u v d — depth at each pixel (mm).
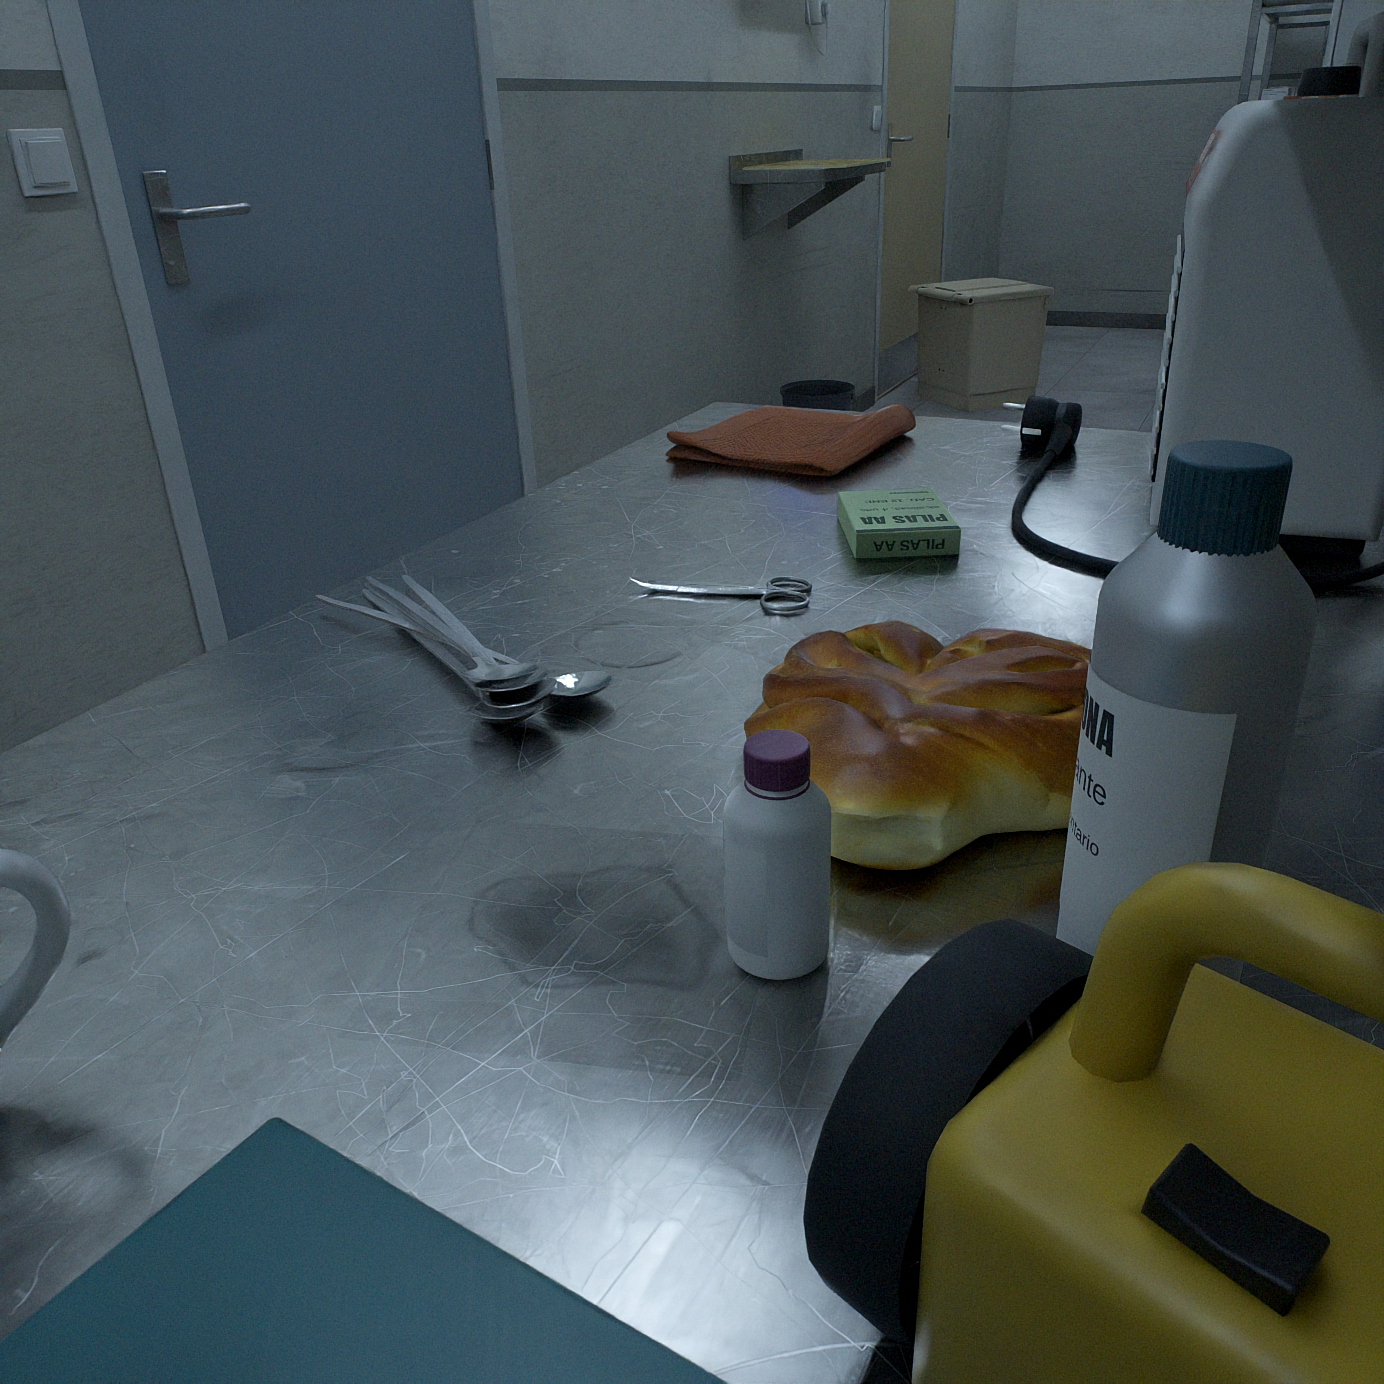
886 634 473
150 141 1723
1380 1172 182
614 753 486
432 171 2277
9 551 1634
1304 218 584
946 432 948
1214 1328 162
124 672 1837
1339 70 567
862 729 407
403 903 397
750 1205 281
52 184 1590
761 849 332
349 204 2097
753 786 333
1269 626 274
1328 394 613
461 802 455
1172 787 294
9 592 1644
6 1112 318
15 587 1651
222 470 1942
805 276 4054
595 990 353
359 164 2102
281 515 2076
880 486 818
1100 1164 185
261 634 617
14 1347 170
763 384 3885
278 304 1990
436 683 554
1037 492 791
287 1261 182
